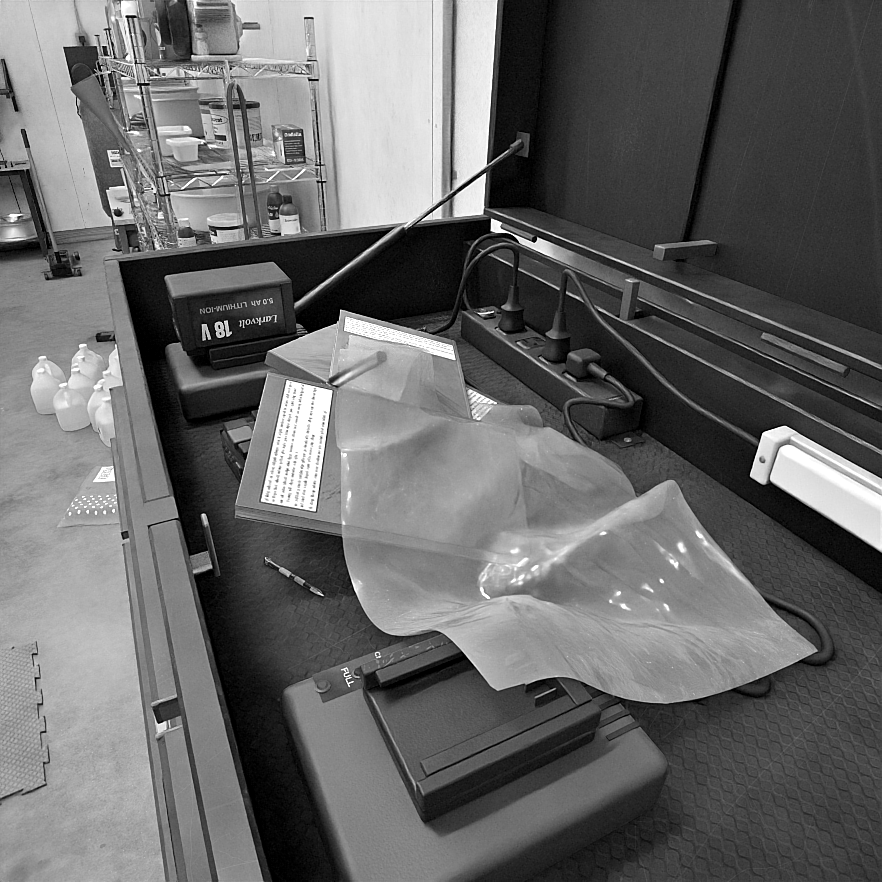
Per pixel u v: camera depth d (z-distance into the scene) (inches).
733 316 23.44
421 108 51.18
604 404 25.02
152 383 30.06
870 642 17.14
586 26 30.87
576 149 33.31
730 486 23.13
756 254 25.17
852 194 21.42
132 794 71.79
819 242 22.79
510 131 35.34
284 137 70.23
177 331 26.66
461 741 12.28
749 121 24.27
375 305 36.33
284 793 13.61
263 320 27.13
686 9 25.70
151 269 30.30
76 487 121.93
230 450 22.86
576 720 12.10
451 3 43.21
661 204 28.98
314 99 67.59
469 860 10.90
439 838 11.19
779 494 21.29
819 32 21.26
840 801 13.45
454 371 26.87
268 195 79.29
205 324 26.13
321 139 69.80
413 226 35.16
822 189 22.30
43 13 233.25
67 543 108.20
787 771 14.04
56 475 125.27
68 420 137.81
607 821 12.23
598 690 13.80
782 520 21.41
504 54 33.20
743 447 22.21
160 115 90.31
